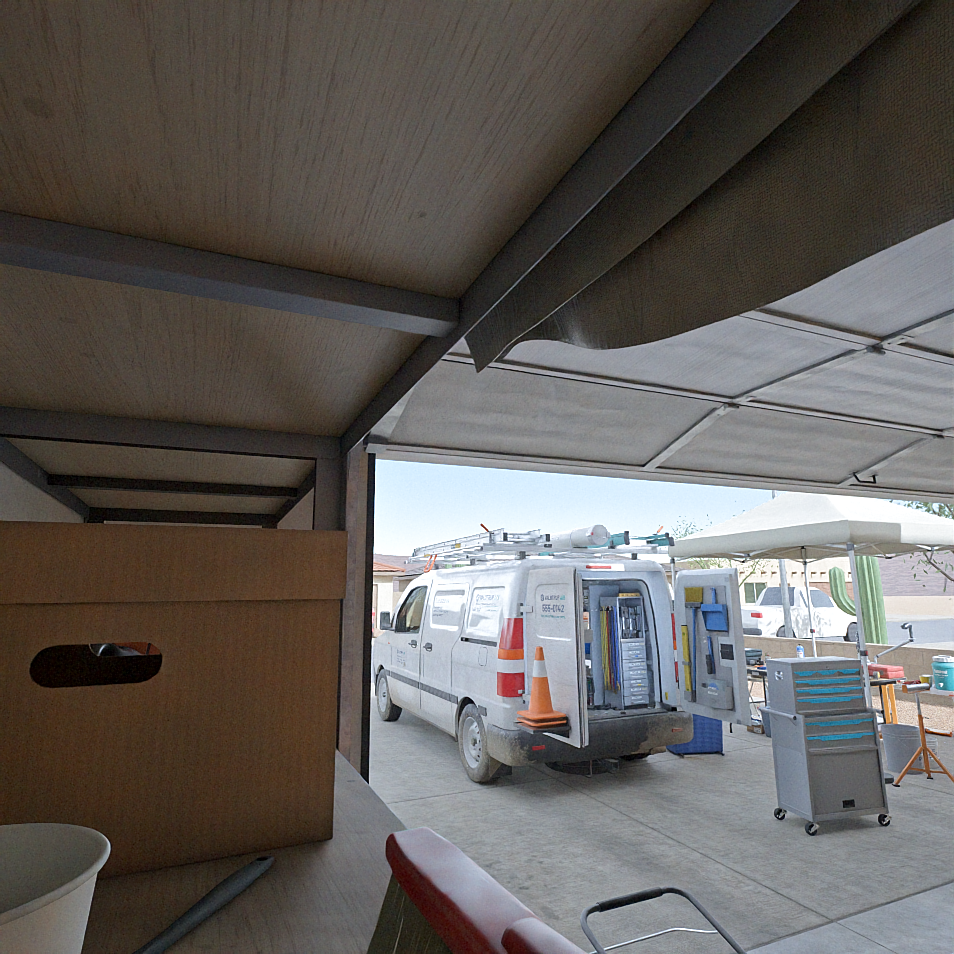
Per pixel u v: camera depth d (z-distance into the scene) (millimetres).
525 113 300
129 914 382
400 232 396
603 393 2065
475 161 332
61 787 429
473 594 5744
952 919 3000
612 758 5167
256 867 425
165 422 810
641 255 346
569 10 247
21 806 418
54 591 444
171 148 320
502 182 350
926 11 203
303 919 373
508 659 4853
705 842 3961
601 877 3492
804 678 4327
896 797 4769
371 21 251
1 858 219
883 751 6128
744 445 2567
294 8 245
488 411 2068
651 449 2483
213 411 771
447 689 5884
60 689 438
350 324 529
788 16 238
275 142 316
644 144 281
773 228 268
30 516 1073
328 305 449
